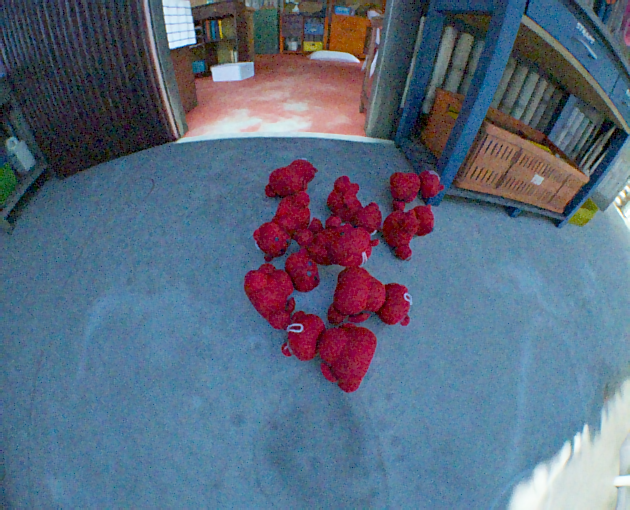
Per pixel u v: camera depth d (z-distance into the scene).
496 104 0.689
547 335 0.403
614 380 0.249
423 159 0.707
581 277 0.534
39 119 0.416
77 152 0.664
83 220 0.555
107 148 0.735
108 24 0.316
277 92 1.322
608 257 0.643
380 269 0.513
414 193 0.571
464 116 0.421
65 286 0.403
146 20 0.384
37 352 0.270
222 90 1.406
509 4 0.155
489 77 0.312
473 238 0.598
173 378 0.336
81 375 0.286
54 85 0.360
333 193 0.539
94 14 0.247
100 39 0.347
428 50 0.526
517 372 0.355
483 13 0.246
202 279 0.469
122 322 0.383
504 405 0.313
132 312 0.401
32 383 0.216
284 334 0.413
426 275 0.510
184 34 0.717
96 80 0.469
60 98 0.422
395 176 0.585
